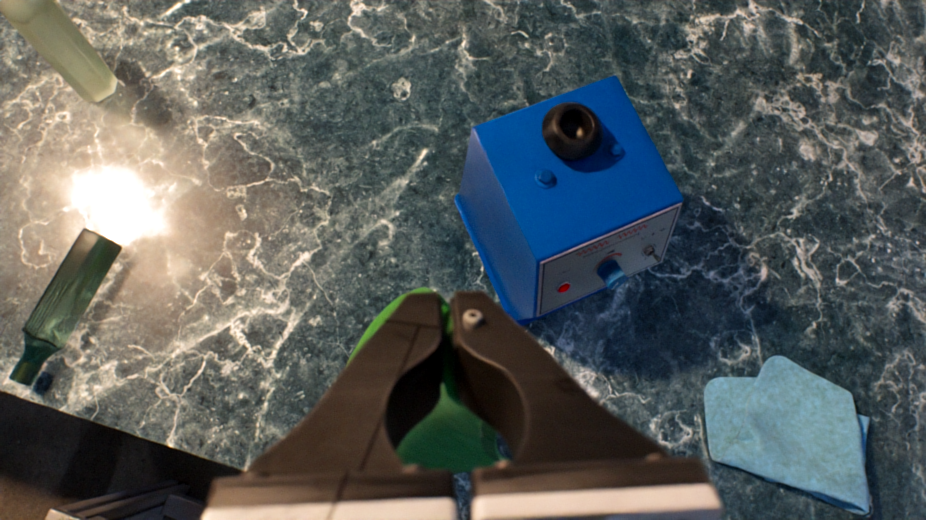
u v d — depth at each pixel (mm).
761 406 642
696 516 107
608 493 108
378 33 720
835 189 723
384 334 156
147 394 597
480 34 732
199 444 590
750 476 629
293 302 632
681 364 653
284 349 619
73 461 1236
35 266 617
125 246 631
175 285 626
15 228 625
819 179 725
